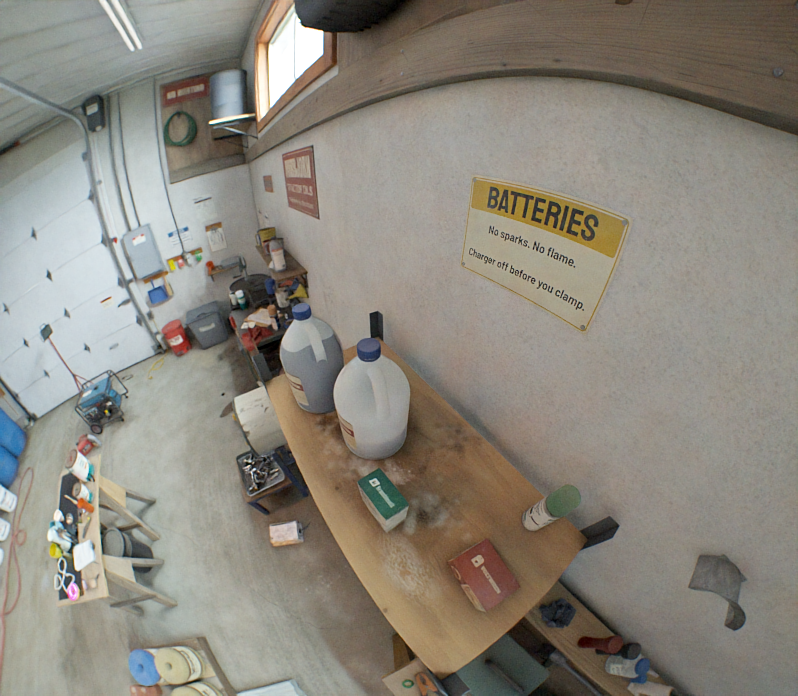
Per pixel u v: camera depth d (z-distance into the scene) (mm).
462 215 477
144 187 1824
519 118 282
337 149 754
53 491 1094
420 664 463
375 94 445
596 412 377
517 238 396
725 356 159
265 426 1191
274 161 1461
